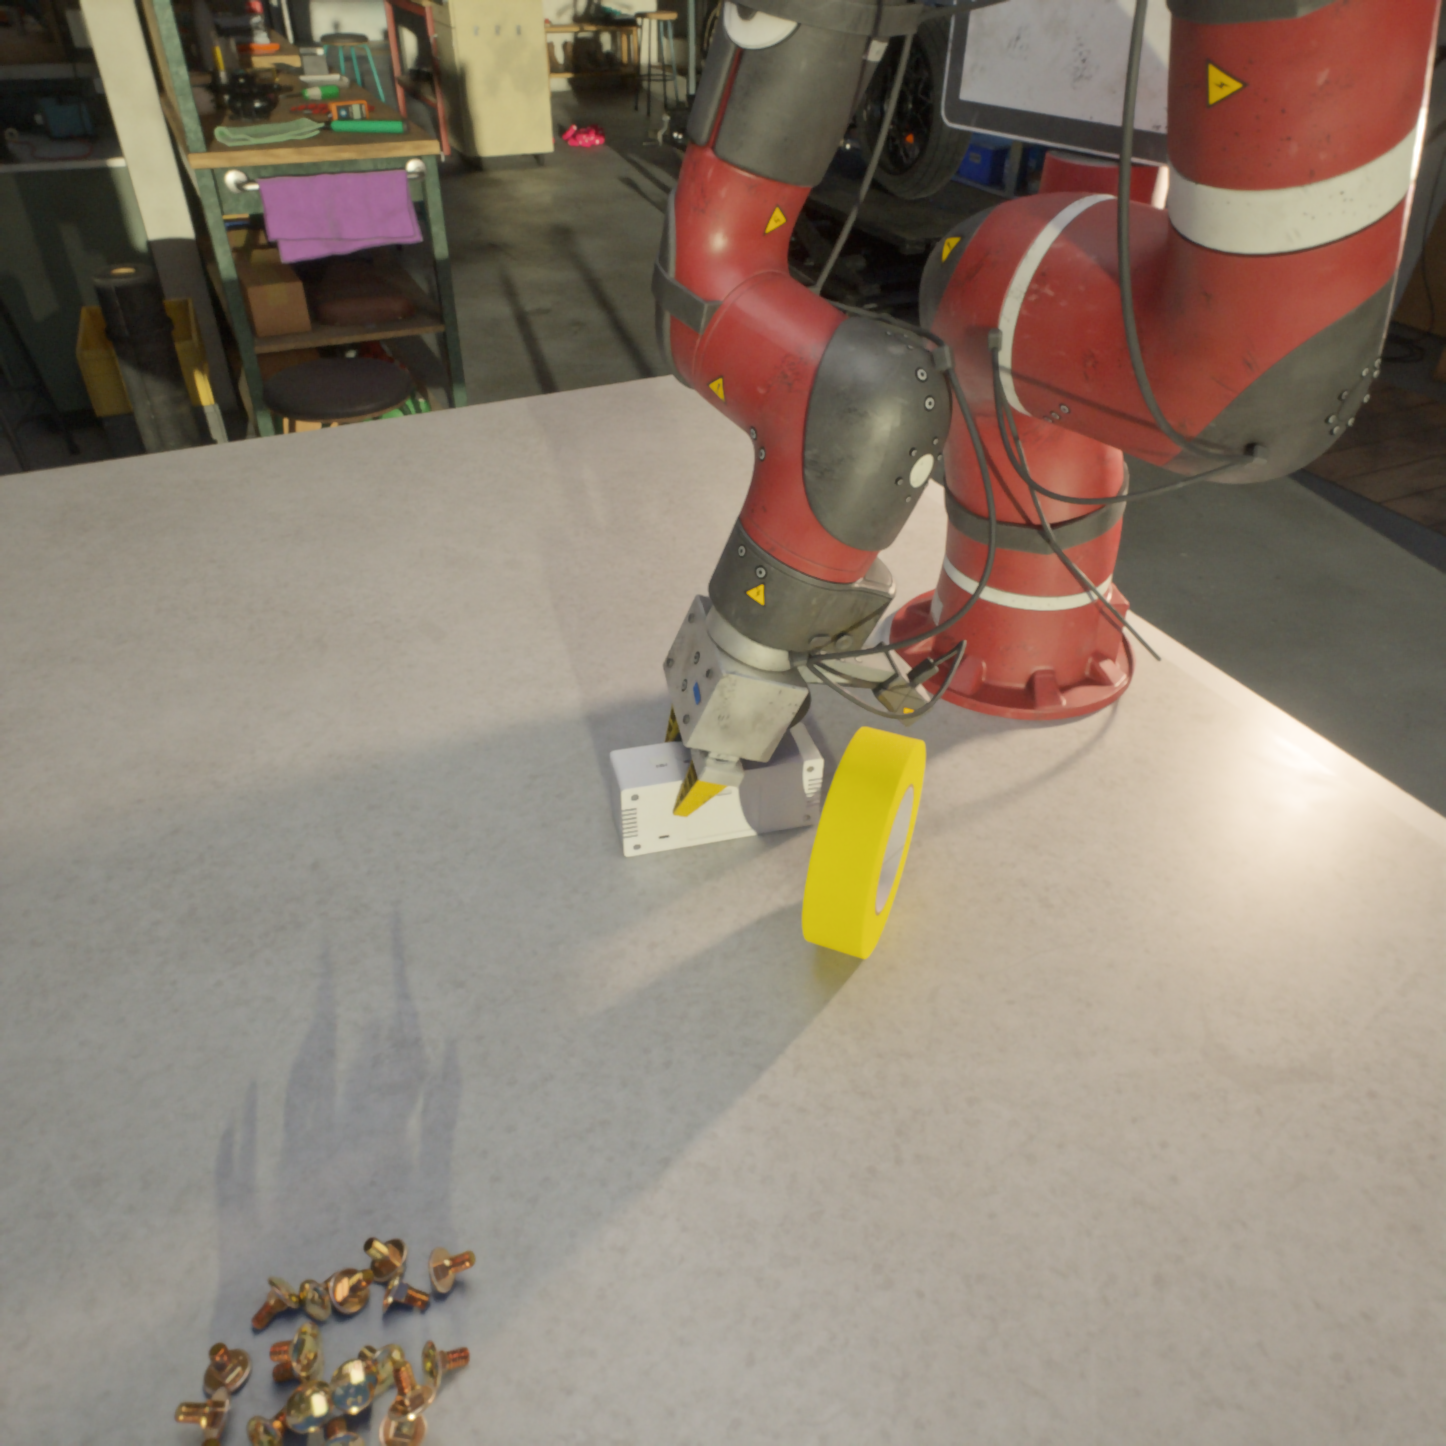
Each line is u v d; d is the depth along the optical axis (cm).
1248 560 282.6
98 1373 49.8
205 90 279.6
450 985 67.4
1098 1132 60.0
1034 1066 63.3
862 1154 58.7
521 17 621.3
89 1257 53.9
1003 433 66.7
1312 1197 57.2
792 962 69.2
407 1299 51.6
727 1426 48.3
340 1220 55.5
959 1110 60.9
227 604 102.7
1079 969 69.1
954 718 90.0
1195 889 74.8
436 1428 48.1
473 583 106.4
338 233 257.3
